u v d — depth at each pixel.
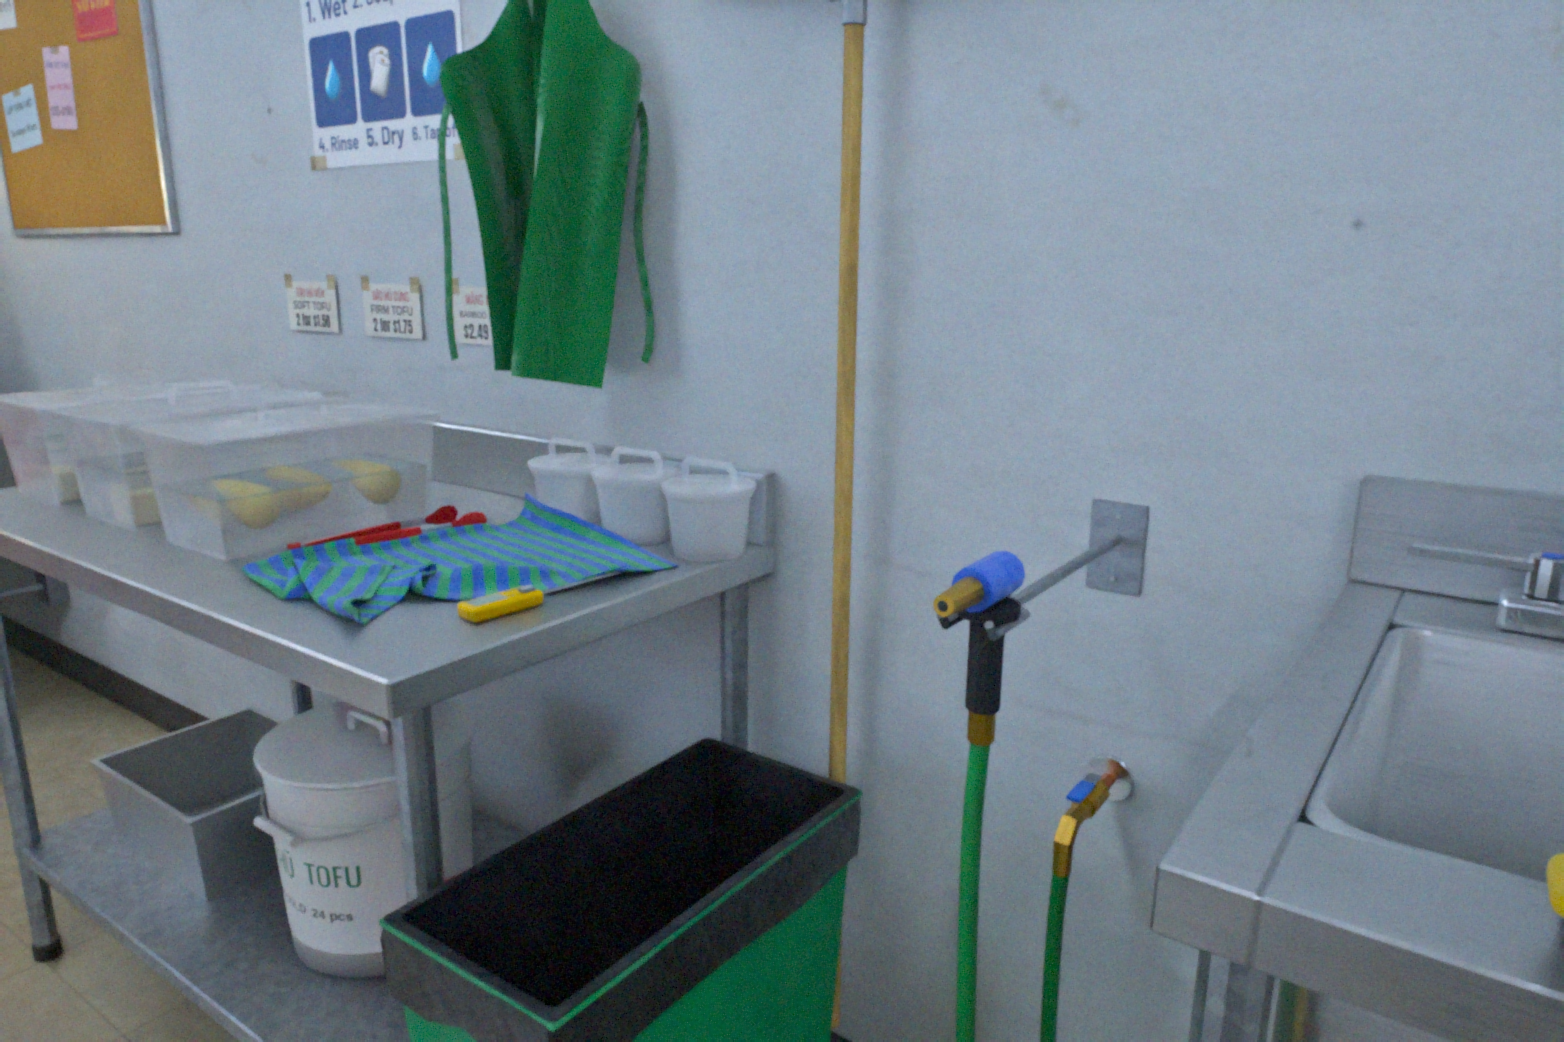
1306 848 0.540
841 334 1.225
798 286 1.320
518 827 1.893
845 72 1.159
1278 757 0.639
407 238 1.756
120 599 1.257
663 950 0.940
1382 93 0.924
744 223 1.350
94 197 2.354
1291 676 0.763
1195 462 1.078
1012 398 1.182
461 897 1.028
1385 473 0.980
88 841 1.794
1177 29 1.011
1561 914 0.442
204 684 2.535
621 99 1.345
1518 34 0.862
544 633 1.096
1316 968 0.489
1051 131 1.099
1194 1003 0.566
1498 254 0.898
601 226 1.370
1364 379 0.975
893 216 1.225
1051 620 1.206
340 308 1.907
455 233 1.683
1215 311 1.039
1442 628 0.866
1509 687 0.834
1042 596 1.207
